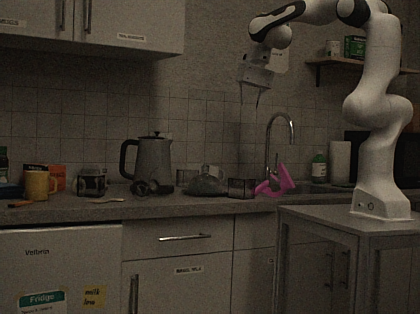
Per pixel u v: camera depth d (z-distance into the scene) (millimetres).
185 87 2439
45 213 1529
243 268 1957
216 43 2510
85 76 2195
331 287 2140
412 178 2633
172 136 2412
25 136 2077
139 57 2194
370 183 1592
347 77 2966
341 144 2746
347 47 2826
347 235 1421
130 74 2297
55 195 1863
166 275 1792
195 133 2473
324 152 2898
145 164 2038
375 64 1579
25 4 1747
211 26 2490
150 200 1837
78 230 1583
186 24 2421
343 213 1662
